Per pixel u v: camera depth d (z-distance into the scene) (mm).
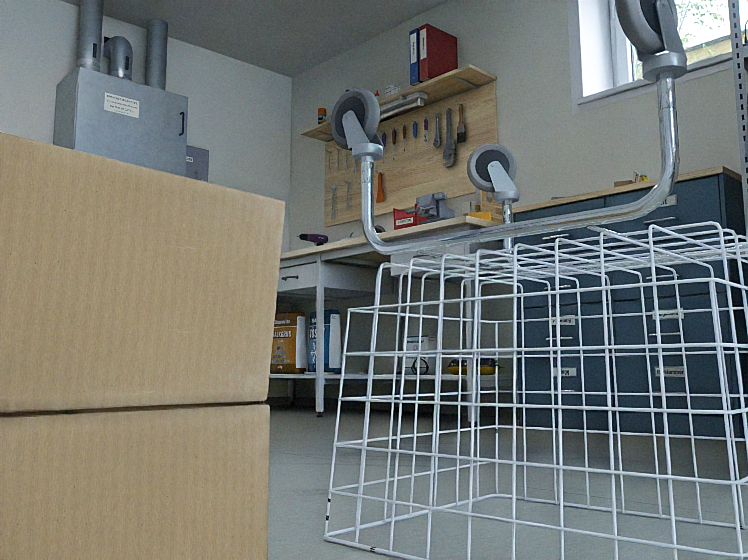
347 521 1168
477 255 937
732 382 2394
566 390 2807
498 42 3826
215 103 4764
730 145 2883
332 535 1058
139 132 3989
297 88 5174
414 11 4261
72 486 369
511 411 3565
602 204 2801
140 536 397
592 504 1298
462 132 3882
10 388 347
